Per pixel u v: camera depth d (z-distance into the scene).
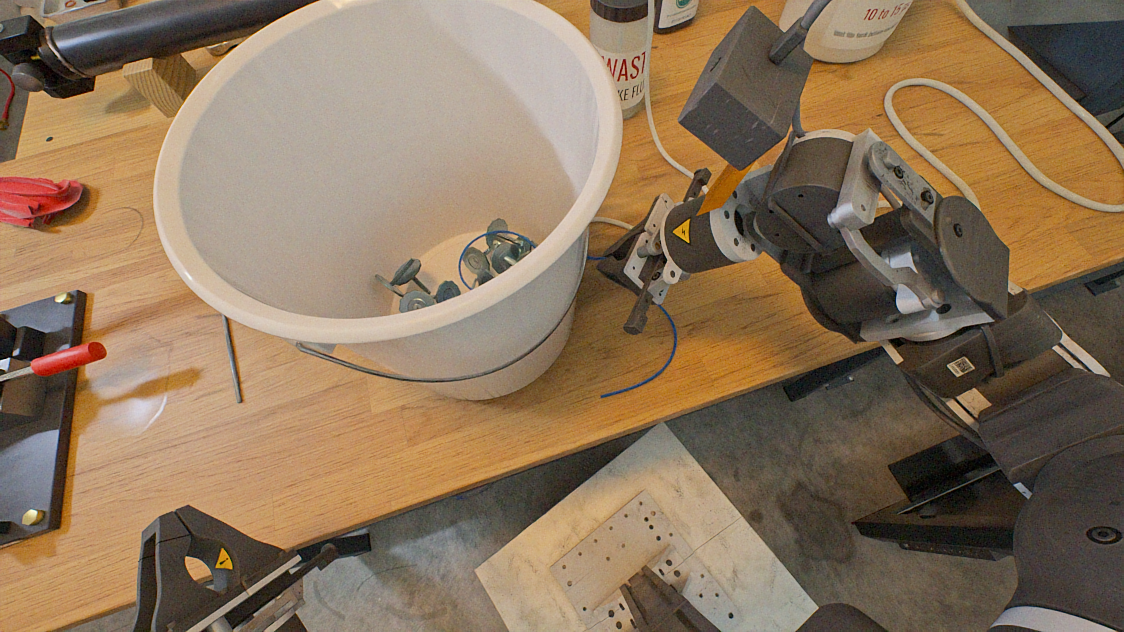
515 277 0.213
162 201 0.245
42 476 0.442
